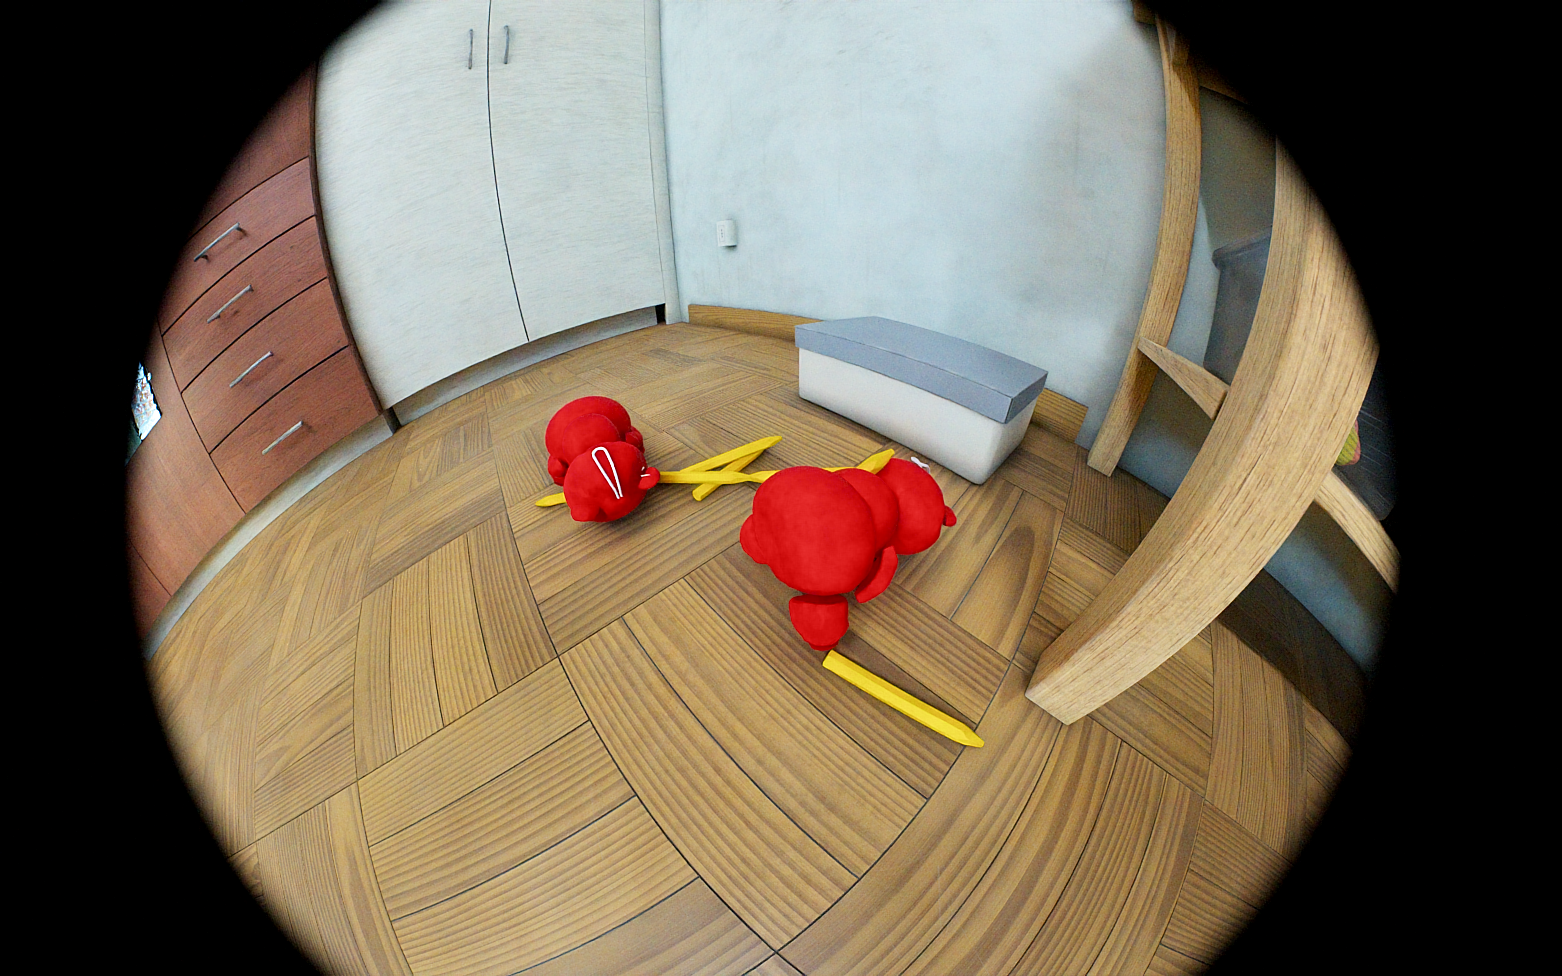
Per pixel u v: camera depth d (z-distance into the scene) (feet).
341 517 1.210
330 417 1.482
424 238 1.513
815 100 1.323
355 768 0.366
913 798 0.484
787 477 0.706
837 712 0.638
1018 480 1.216
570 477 0.890
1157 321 0.742
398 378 1.959
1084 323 1.154
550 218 2.207
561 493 1.162
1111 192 0.664
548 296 2.654
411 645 0.693
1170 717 0.427
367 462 1.776
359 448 1.917
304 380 1.159
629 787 0.517
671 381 2.096
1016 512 1.071
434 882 0.254
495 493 1.267
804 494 0.655
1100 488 1.169
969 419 1.092
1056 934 0.187
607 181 2.310
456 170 1.333
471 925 0.214
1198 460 0.266
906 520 0.787
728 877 0.395
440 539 1.051
